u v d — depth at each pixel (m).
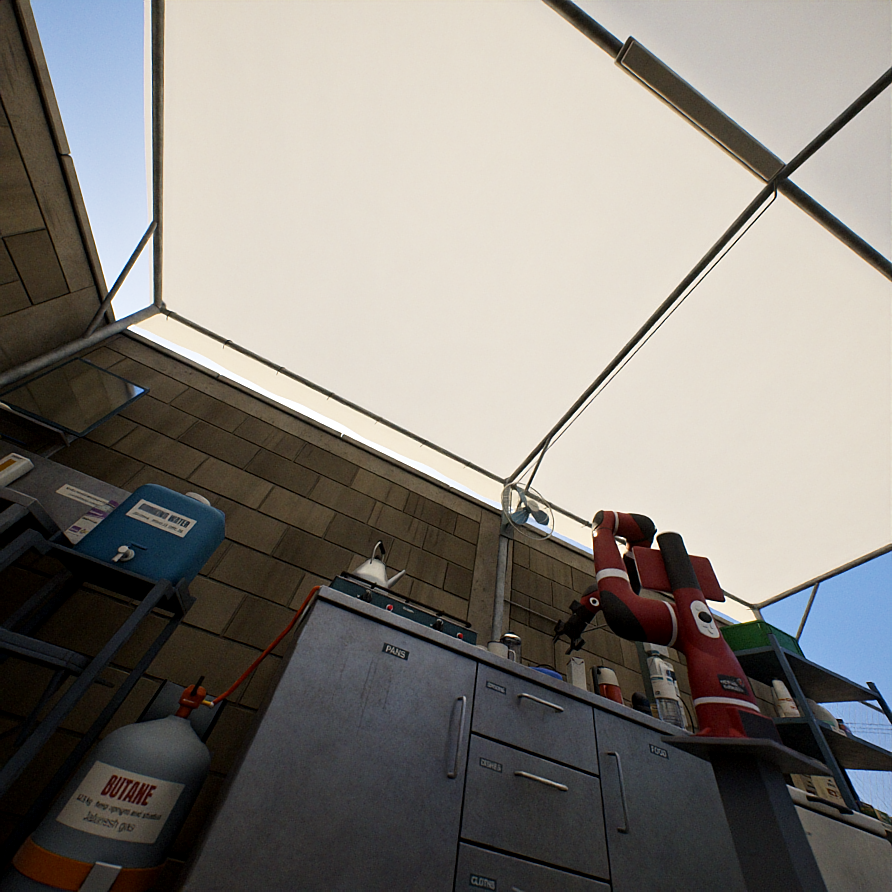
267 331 2.336
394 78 1.542
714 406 2.211
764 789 0.718
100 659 0.855
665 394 2.236
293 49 1.548
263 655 1.099
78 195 1.666
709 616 0.986
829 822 1.399
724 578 3.140
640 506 2.759
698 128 1.476
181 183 1.919
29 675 1.205
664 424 2.332
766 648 2.228
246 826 0.734
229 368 2.345
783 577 3.046
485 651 1.174
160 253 2.112
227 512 1.820
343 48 1.520
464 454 2.731
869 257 1.681
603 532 1.321
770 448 2.292
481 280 1.958
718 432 2.303
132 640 1.372
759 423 2.218
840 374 2.002
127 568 1.082
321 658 0.974
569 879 0.917
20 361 1.793
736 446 2.324
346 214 1.857
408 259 1.923
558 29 1.429
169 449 1.888
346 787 0.837
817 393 2.074
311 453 2.275
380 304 2.090
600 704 1.241
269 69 1.601
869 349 1.921
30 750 0.732
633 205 1.718
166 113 1.752
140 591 1.178
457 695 1.070
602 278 1.910
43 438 1.659
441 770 0.939
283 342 2.362
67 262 1.781
